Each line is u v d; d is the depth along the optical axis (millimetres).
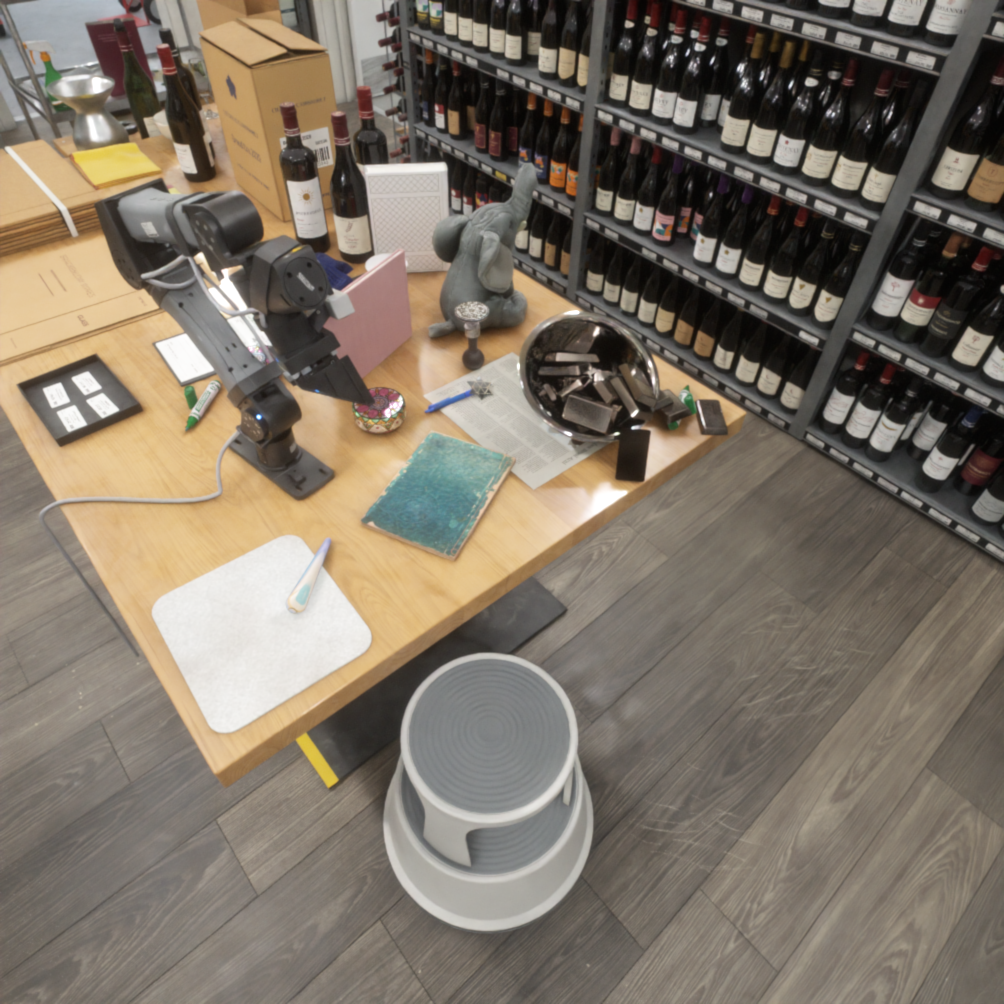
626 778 1567
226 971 1309
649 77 2157
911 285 1870
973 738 1647
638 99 2208
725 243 2218
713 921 1382
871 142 1772
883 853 1473
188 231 825
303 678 878
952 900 1416
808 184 1929
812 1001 1298
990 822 1520
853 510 2126
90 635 1780
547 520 1067
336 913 1377
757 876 1438
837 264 1999
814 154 1876
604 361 1232
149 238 912
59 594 1861
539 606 1847
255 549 1013
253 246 826
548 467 1142
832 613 1874
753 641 1811
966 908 1408
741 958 1341
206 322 993
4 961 1312
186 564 997
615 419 1168
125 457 1138
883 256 1842
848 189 1860
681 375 1315
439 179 1400
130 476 1110
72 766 1558
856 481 2209
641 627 1832
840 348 2059
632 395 1117
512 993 1296
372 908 1384
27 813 1489
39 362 1299
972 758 1615
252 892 1398
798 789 1559
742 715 1673
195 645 906
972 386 1818
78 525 1040
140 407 1207
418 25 2831
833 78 1867
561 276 2890
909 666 1772
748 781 1568
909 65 1592
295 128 1403
